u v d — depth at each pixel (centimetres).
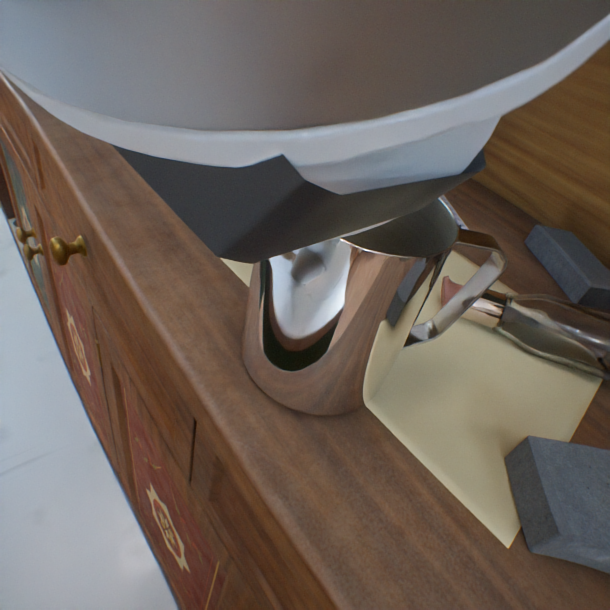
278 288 17.8
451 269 36.4
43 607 15.0
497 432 24.0
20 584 15.3
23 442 18.6
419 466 21.2
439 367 26.9
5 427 18.8
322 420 21.8
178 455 37.3
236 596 36.9
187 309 25.2
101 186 32.6
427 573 17.3
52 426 19.5
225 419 20.5
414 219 21.6
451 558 18.0
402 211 6.8
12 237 28.2
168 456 40.7
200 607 58.6
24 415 19.5
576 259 38.8
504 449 23.2
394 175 6.2
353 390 20.4
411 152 5.8
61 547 16.1
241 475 19.5
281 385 20.5
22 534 16.2
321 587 16.4
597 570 19.4
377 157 5.6
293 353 18.9
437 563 17.7
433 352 27.8
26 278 25.8
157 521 65.0
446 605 16.5
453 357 27.9
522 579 18.0
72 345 86.2
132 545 16.7
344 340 17.8
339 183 6.0
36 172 58.6
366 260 15.2
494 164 52.4
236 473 20.0
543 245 41.6
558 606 17.7
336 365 18.8
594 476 20.1
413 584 16.8
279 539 18.2
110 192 32.3
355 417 22.4
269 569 28.9
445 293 30.2
